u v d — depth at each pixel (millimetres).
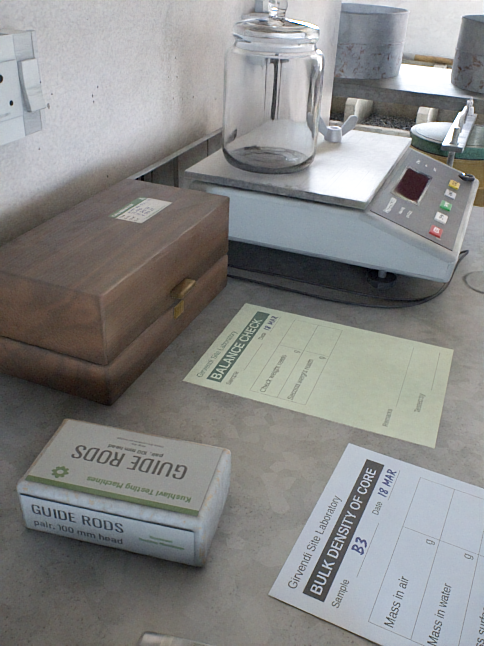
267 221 703
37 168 683
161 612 358
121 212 597
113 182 828
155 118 890
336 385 547
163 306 559
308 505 430
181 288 569
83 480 386
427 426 505
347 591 373
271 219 700
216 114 1075
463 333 630
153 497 377
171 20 869
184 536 367
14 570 377
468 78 1715
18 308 498
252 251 776
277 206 690
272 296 680
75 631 346
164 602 363
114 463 400
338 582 378
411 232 661
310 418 509
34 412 502
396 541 406
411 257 660
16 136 581
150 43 834
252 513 422
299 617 358
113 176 825
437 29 3670
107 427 429
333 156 789
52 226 564
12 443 470
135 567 383
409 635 350
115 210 602
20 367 530
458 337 624
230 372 557
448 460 473
